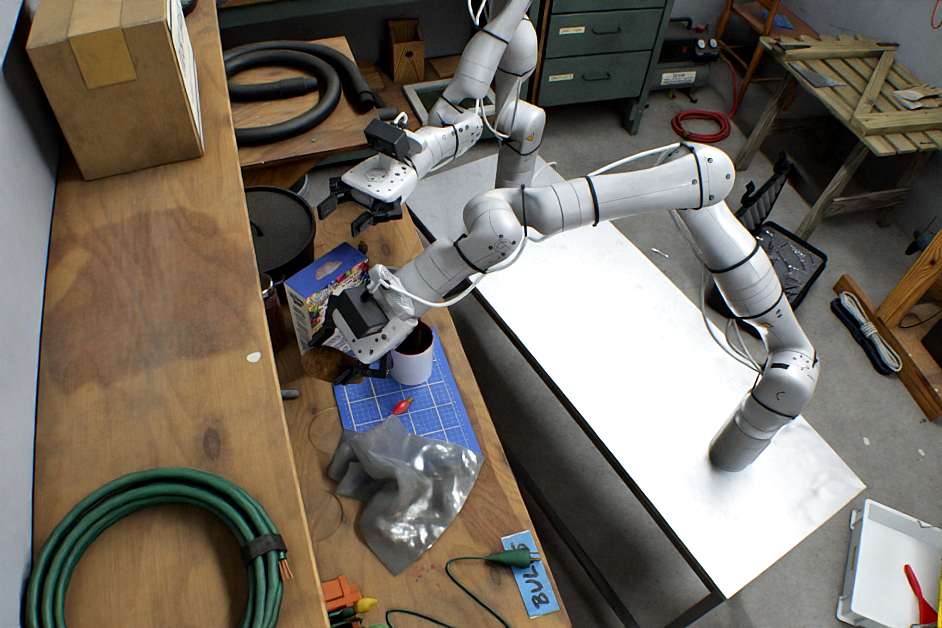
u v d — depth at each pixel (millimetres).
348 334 1002
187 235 609
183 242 604
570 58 2626
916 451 2162
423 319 1324
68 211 628
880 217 2799
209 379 519
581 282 1599
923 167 2633
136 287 572
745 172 2991
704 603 1253
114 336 541
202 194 642
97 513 431
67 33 531
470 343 2371
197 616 416
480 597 1020
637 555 1946
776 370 1077
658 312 1553
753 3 3105
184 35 691
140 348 535
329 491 1114
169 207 631
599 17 2492
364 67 2960
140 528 448
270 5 2132
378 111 2721
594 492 2060
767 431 1179
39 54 529
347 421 1187
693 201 904
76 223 618
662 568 1924
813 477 1316
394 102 2862
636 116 3012
